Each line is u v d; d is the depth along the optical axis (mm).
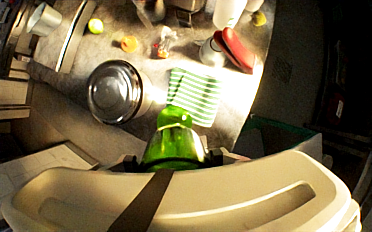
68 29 379
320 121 943
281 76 1191
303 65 1151
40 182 54
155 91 420
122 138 1389
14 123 1767
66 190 57
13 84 1213
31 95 1622
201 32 404
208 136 401
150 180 69
